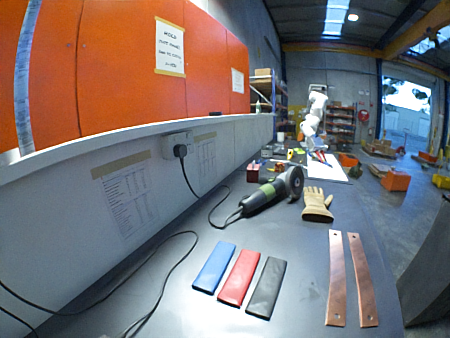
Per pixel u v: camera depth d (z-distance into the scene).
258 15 3.280
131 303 0.247
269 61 4.599
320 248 0.379
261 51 3.706
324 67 6.149
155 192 0.463
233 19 2.110
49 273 0.174
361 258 0.306
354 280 0.260
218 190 0.750
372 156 4.457
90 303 0.217
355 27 3.930
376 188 2.380
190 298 0.277
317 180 0.795
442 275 0.269
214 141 0.740
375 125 5.929
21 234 0.135
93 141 0.235
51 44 0.222
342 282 0.261
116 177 0.341
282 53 6.470
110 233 0.330
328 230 0.440
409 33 1.939
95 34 0.345
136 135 0.321
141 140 0.396
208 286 0.295
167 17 0.601
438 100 3.292
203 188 0.705
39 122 0.274
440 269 0.307
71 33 0.265
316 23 4.576
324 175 0.849
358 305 0.201
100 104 0.459
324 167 0.973
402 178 2.025
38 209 0.175
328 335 0.167
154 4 0.502
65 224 0.227
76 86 0.359
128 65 0.517
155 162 0.451
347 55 5.435
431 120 4.007
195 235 0.470
